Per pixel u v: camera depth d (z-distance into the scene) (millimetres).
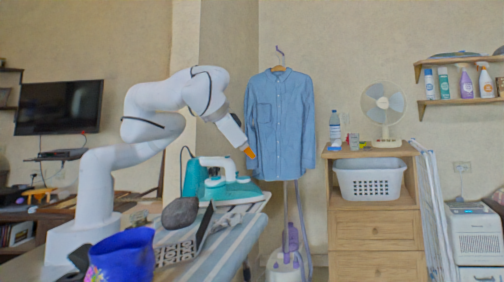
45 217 1726
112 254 418
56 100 2094
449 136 2013
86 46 2387
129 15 2402
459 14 2157
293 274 1631
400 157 1991
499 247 1539
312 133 1714
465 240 1558
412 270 1528
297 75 1787
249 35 2051
